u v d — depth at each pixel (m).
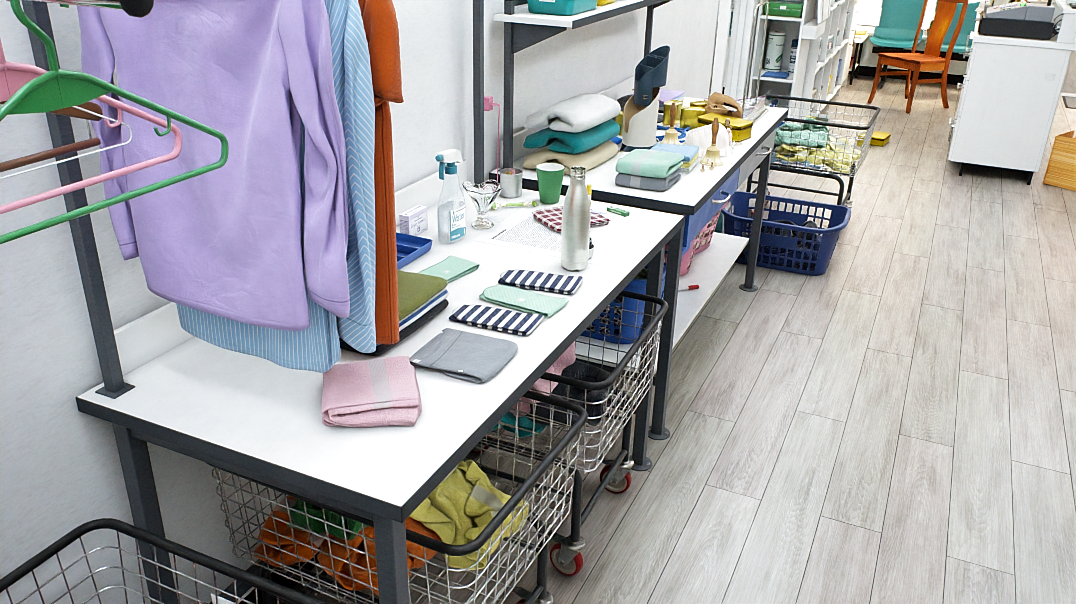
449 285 2.085
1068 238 4.962
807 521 2.668
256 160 1.326
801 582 2.432
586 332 3.184
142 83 1.396
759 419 3.180
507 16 2.703
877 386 3.413
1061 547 2.587
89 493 1.688
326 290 1.363
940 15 7.834
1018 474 2.911
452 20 2.540
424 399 1.620
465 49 2.640
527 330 1.853
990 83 5.727
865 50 9.223
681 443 3.030
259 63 1.288
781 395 3.335
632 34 3.951
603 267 2.206
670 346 2.919
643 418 2.821
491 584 2.396
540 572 2.140
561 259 2.186
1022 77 5.637
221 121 1.355
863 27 9.167
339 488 1.383
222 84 1.325
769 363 3.561
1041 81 5.601
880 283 4.323
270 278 1.407
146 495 1.703
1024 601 2.384
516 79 2.989
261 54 1.279
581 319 1.937
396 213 2.425
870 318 3.962
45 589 1.640
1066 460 2.990
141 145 1.429
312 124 1.254
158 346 1.737
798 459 2.960
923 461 2.966
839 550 2.553
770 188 5.678
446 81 2.578
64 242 1.529
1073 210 5.414
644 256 2.281
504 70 2.795
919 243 4.836
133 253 1.541
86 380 1.629
